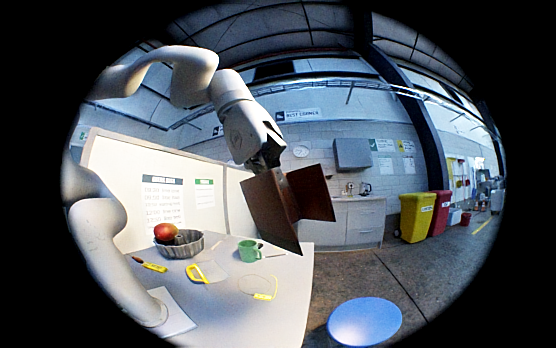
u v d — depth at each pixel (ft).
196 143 9.293
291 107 7.474
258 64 8.540
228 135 0.611
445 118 3.982
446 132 4.129
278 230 0.394
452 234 2.083
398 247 3.553
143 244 1.066
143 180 1.347
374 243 4.253
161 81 5.249
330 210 0.553
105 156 0.574
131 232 0.925
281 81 7.919
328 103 6.891
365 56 5.557
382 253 3.547
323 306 1.579
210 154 8.744
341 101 6.683
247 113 0.465
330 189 6.571
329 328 0.442
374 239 4.110
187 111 10.423
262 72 8.512
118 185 0.853
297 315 0.437
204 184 2.932
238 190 4.553
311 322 1.061
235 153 0.635
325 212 0.575
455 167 3.913
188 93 0.416
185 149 9.731
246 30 4.032
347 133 6.524
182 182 2.254
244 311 0.460
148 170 1.450
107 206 0.228
